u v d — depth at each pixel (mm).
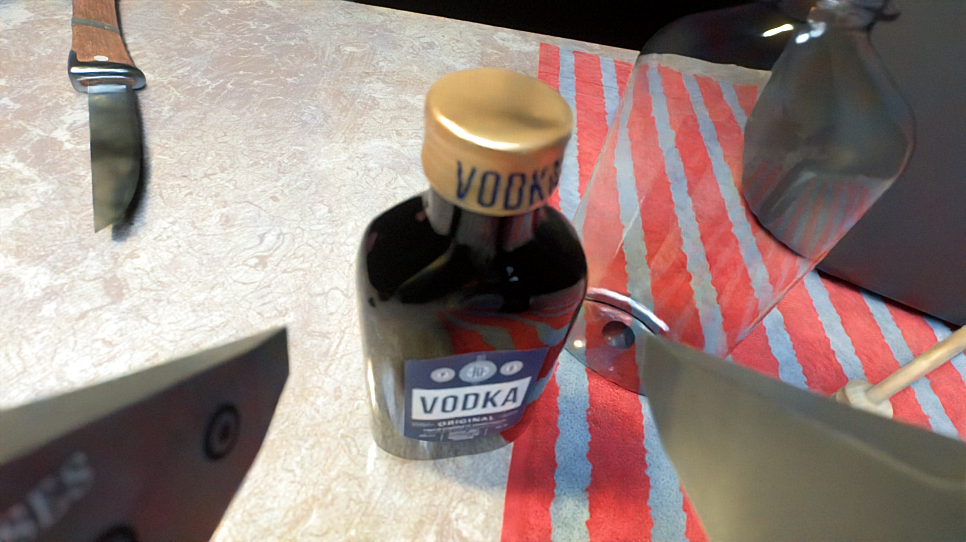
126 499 56
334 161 299
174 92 315
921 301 284
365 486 182
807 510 58
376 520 175
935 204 244
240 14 398
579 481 195
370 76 371
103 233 234
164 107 303
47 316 202
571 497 191
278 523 169
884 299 306
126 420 55
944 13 204
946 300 277
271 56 365
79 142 270
